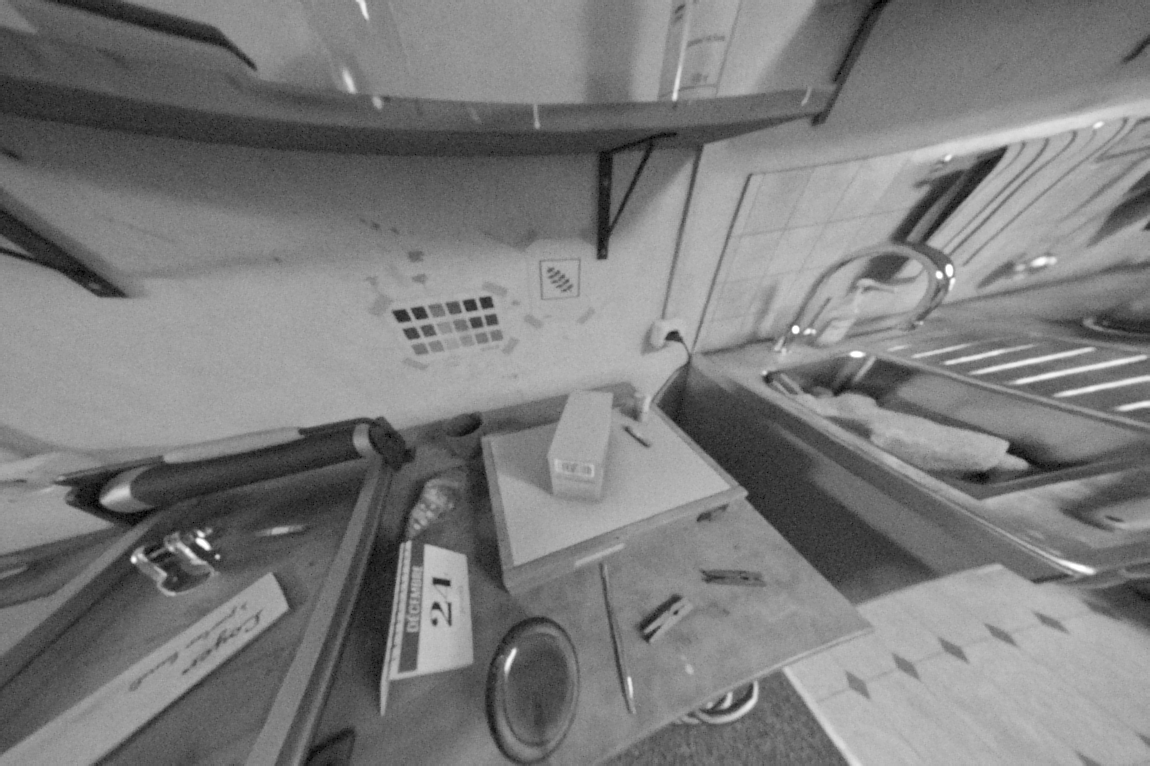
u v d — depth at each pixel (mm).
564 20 379
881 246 570
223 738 309
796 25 453
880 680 897
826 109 522
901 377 722
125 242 399
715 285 683
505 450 537
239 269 435
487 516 489
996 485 451
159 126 298
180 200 386
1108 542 395
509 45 377
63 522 622
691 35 331
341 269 463
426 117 254
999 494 440
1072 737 862
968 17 521
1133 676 952
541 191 471
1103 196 863
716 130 356
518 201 470
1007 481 497
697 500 434
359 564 409
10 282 406
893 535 491
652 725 307
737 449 749
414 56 362
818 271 750
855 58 494
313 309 488
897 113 572
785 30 451
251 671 340
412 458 595
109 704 335
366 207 426
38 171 361
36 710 347
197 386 520
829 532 585
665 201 537
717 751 800
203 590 408
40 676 367
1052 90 641
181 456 439
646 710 313
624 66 416
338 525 462
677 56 343
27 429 508
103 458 561
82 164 361
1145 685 942
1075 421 567
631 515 419
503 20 366
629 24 397
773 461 655
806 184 592
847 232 697
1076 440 570
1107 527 404
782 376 676
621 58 411
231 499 519
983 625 1002
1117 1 582
